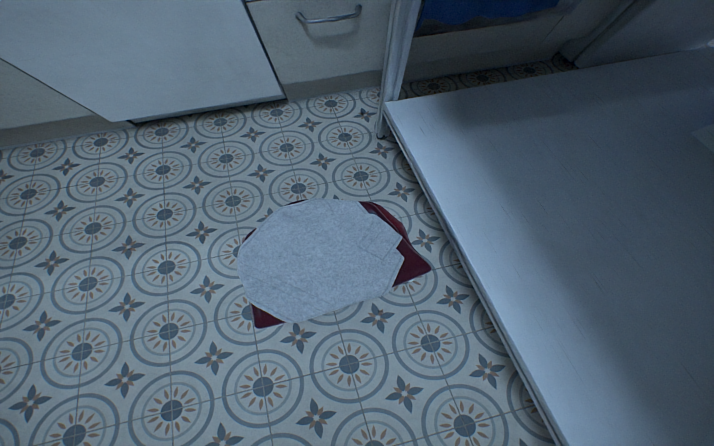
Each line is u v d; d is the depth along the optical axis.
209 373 0.636
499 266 0.524
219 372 0.637
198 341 0.666
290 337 0.668
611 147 0.647
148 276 0.736
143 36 0.605
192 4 0.563
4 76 0.630
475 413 0.600
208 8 0.577
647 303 0.493
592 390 0.435
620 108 0.702
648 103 0.710
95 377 0.633
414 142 0.657
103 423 0.595
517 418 0.595
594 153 0.640
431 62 0.981
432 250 0.764
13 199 0.842
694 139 0.657
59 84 0.676
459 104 0.712
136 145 0.933
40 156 0.914
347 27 0.704
